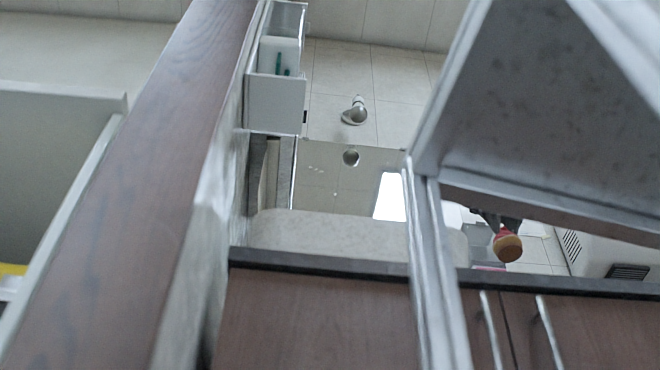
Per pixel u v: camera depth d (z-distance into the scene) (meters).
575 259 1.538
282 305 0.828
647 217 0.843
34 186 1.000
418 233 0.669
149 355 0.473
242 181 1.200
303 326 0.804
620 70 0.683
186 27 0.958
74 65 2.133
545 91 0.709
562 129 0.747
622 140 0.755
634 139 0.753
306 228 0.975
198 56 0.882
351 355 0.775
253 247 0.964
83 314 0.494
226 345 0.764
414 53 2.528
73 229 0.572
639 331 0.858
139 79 2.099
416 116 2.114
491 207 0.793
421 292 0.613
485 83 0.705
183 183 0.647
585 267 1.482
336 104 2.112
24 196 1.018
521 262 1.583
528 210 0.795
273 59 1.130
